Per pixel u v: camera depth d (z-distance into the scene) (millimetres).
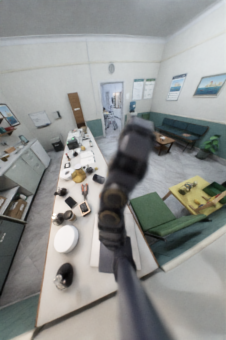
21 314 428
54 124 2926
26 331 279
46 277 361
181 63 2088
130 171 123
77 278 353
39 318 277
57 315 281
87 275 359
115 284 331
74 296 314
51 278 357
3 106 1930
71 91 2457
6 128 1784
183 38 1875
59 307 295
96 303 315
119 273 161
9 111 2086
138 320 53
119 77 2565
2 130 1639
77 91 2503
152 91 3136
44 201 1673
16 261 988
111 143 3376
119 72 2476
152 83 2940
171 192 1096
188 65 1972
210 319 135
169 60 2320
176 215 1232
